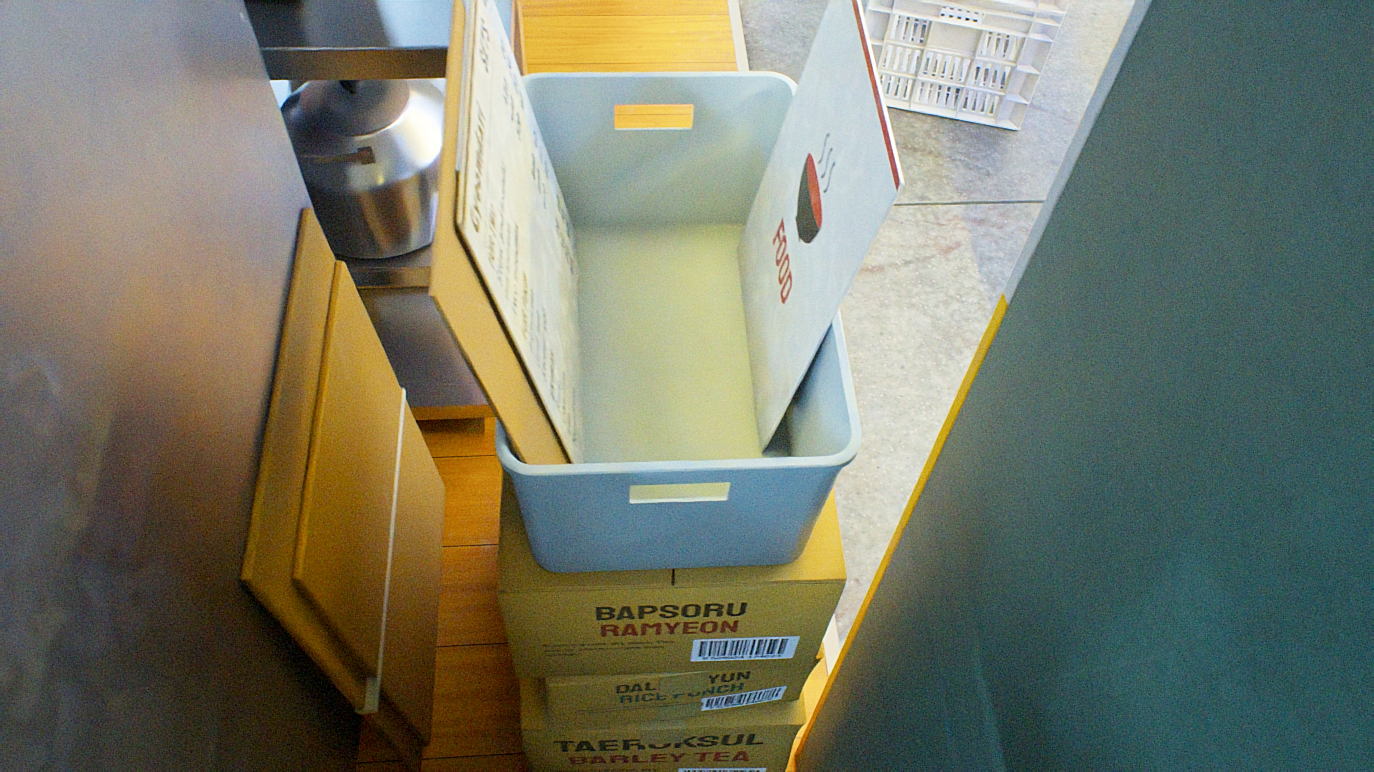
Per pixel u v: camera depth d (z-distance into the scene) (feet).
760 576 2.917
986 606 2.282
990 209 7.758
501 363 2.379
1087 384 1.779
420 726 4.492
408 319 5.529
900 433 6.660
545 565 2.860
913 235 7.585
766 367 3.114
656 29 7.385
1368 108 1.120
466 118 2.309
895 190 2.272
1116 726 1.717
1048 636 1.968
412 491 4.663
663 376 3.253
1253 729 1.354
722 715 3.836
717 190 3.477
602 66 7.149
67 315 2.044
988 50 7.773
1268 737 1.324
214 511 2.784
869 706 3.331
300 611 3.308
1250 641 1.354
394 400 4.481
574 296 3.285
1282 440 1.277
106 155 2.231
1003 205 7.786
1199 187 1.434
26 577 1.870
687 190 3.468
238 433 2.988
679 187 3.456
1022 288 2.035
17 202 1.881
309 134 4.107
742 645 3.274
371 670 3.886
